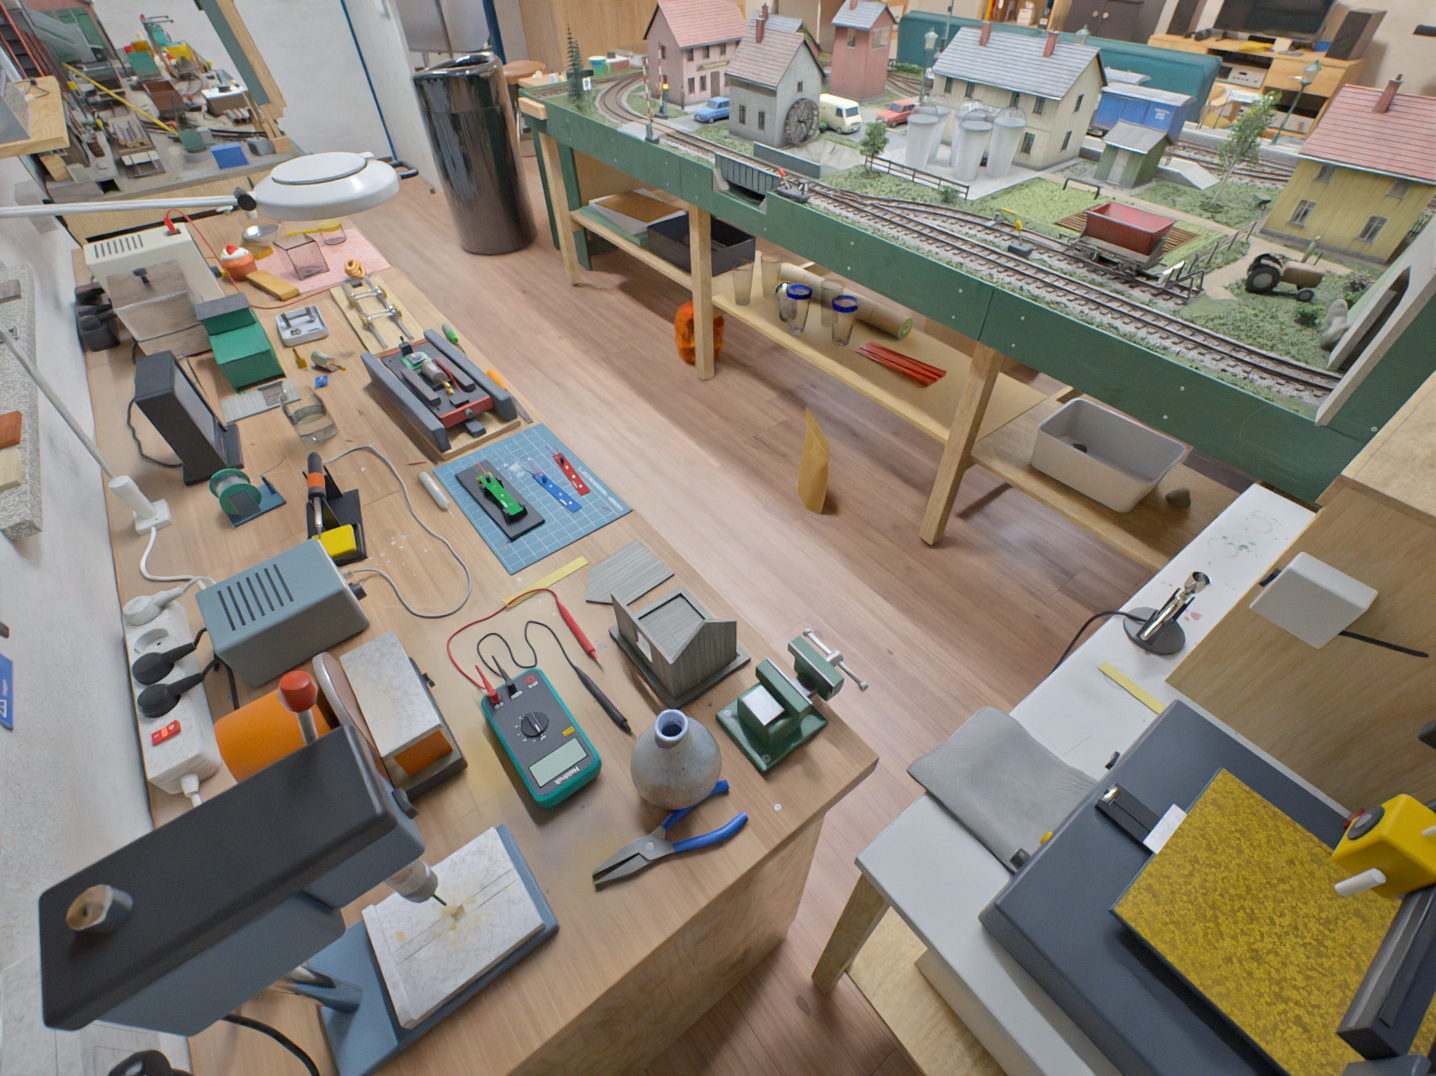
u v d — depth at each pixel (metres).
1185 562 0.993
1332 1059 0.506
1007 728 0.796
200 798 0.702
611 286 3.298
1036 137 1.860
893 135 2.167
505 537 0.965
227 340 1.261
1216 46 4.789
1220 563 0.990
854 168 1.944
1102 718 0.816
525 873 0.629
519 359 2.824
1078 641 1.771
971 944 0.648
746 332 2.953
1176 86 2.889
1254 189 1.787
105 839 0.604
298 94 4.237
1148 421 1.261
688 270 2.589
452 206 3.421
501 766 0.723
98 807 0.619
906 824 0.731
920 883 0.688
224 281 1.596
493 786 0.707
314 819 0.376
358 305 1.450
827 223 1.685
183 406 0.985
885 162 1.977
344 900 0.425
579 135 2.473
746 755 0.728
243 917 0.351
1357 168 1.387
